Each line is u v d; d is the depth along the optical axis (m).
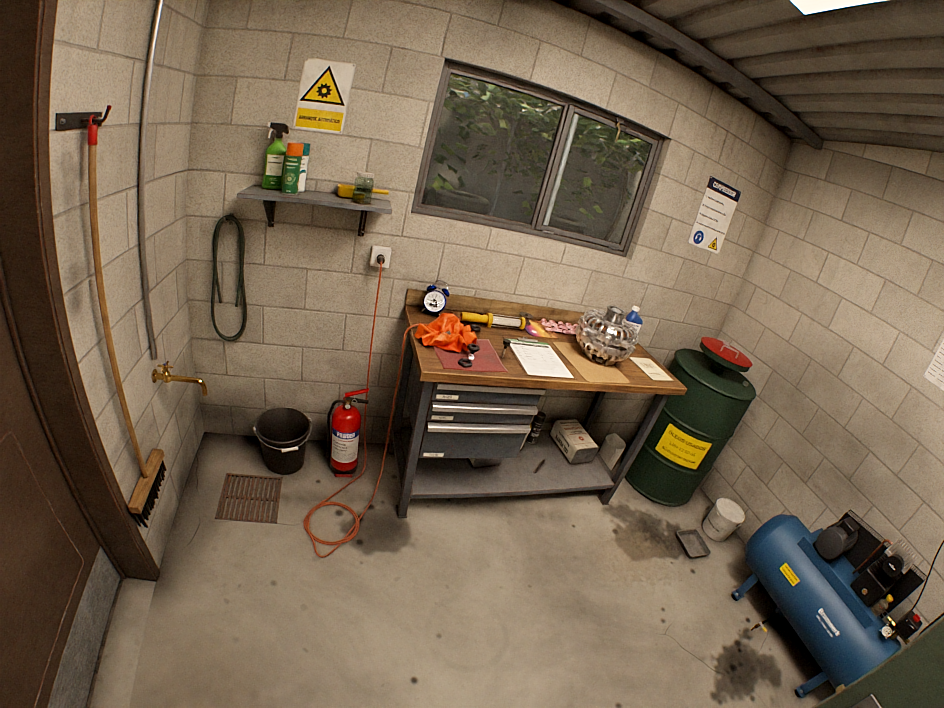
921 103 0.880
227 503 1.669
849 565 1.365
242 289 1.656
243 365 1.874
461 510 2.044
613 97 1.634
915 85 0.812
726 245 2.227
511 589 1.683
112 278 0.940
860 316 1.611
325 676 1.148
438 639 1.399
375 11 1.237
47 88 0.459
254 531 1.593
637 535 2.121
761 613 1.692
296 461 1.924
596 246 2.088
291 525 1.687
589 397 2.566
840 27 0.790
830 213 1.759
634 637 1.536
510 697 1.230
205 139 1.316
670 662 1.426
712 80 1.671
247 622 1.227
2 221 0.519
